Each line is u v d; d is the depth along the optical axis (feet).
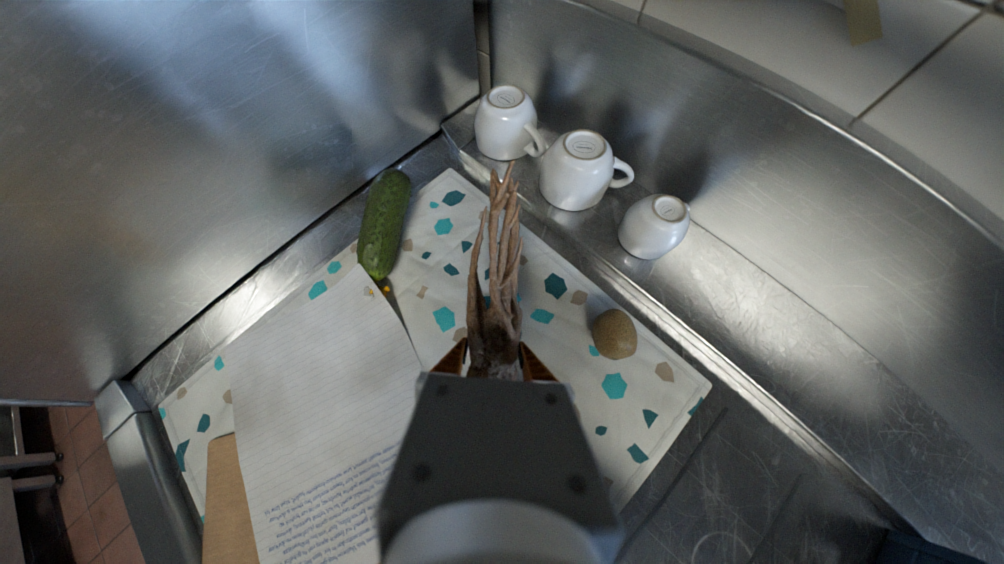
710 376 0.897
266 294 1.131
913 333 0.683
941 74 0.428
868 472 0.700
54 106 0.488
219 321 1.100
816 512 0.725
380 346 1.009
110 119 0.578
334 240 1.206
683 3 0.706
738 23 0.650
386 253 1.023
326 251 1.187
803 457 0.783
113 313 0.852
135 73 0.561
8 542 2.451
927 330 0.648
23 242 0.573
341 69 0.890
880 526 0.685
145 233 0.788
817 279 0.828
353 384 0.958
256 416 0.937
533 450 0.348
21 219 0.547
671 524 0.756
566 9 0.860
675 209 0.885
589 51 0.906
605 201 1.114
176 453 0.913
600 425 0.867
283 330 1.061
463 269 1.106
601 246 1.040
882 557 0.641
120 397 0.947
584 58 0.936
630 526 0.764
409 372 0.963
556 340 0.977
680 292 0.953
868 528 0.689
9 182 0.494
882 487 0.681
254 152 0.874
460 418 0.395
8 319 0.625
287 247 1.211
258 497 0.836
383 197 1.029
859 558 0.664
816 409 0.780
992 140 0.417
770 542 0.712
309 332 1.049
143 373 1.037
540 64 1.085
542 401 0.442
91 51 0.482
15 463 2.948
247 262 1.120
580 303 1.020
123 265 0.793
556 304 1.026
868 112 0.567
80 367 0.862
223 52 0.656
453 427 0.377
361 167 1.214
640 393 0.894
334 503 0.822
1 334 0.627
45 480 3.192
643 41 0.767
